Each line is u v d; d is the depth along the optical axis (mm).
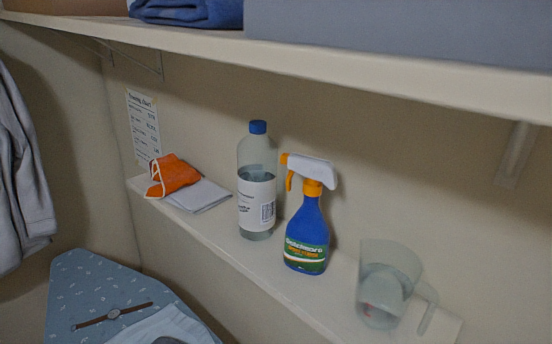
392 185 521
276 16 273
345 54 218
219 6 383
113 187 1357
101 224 1370
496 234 438
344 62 220
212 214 739
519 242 422
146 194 795
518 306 447
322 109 568
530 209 402
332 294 542
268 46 261
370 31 225
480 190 434
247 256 617
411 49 211
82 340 921
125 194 1410
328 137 578
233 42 287
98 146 1254
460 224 466
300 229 546
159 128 1012
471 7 183
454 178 452
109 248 1437
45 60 1037
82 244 1335
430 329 489
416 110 458
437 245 501
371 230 578
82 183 1254
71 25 535
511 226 422
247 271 588
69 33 1062
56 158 1155
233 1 396
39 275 1244
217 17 383
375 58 205
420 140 468
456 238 477
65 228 1261
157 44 374
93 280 1122
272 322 911
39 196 990
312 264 563
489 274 460
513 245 427
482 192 433
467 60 192
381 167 525
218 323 1172
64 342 914
